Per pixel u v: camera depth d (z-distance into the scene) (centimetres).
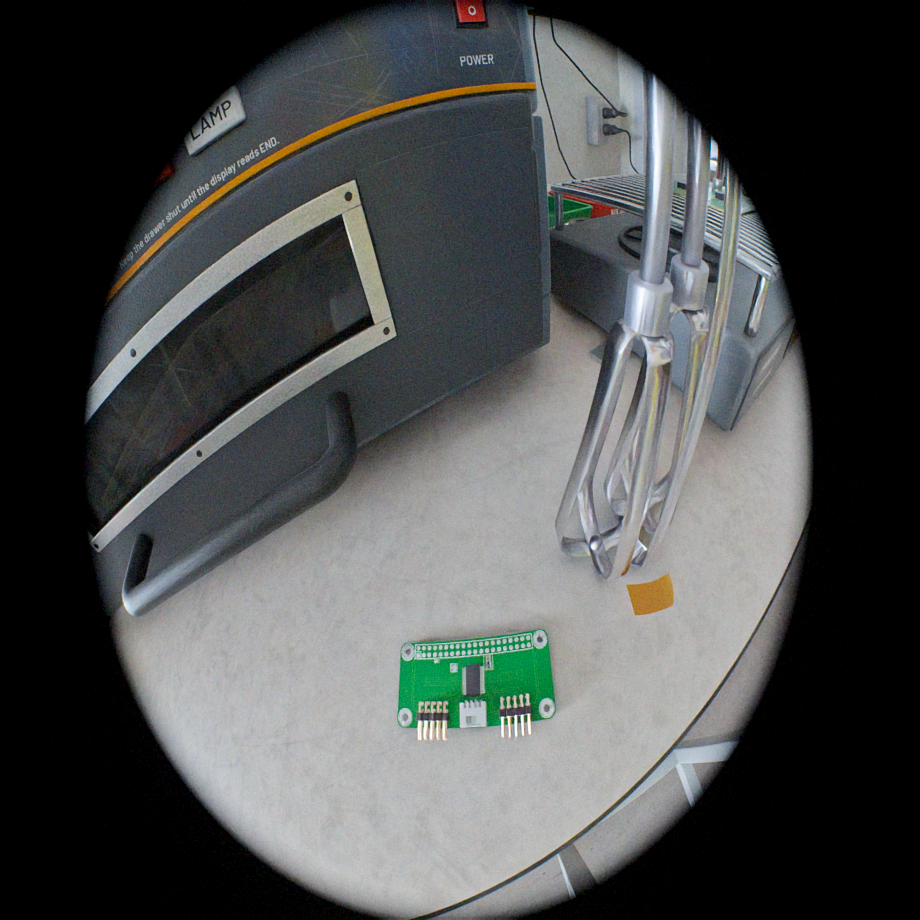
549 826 7.3
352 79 8.1
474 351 15.0
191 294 8.0
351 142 8.0
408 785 9.1
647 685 9.1
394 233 10.4
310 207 8.6
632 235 19.5
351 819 8.4
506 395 20.2
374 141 8.3
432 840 7.7
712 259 15.7
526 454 17.0
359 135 8.0
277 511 9.9
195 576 9.5
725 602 9.6
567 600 12.0
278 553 16.7
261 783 9.3
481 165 10.1
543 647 11.0
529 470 16.3
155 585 8.9
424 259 11.5
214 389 17.5
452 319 13.6
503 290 13.8
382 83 8.6
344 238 35.4
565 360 21.1
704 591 10.2
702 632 9.3
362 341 12.2
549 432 17.6
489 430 18.7
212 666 12.9
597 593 11.8
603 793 7.4
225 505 13.1
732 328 11.2
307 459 14.1
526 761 8.9
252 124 7.5
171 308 7.8
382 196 9.5
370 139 8.2
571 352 21.5
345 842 7.9
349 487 18.5
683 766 43.7
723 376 12.5
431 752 9.7
